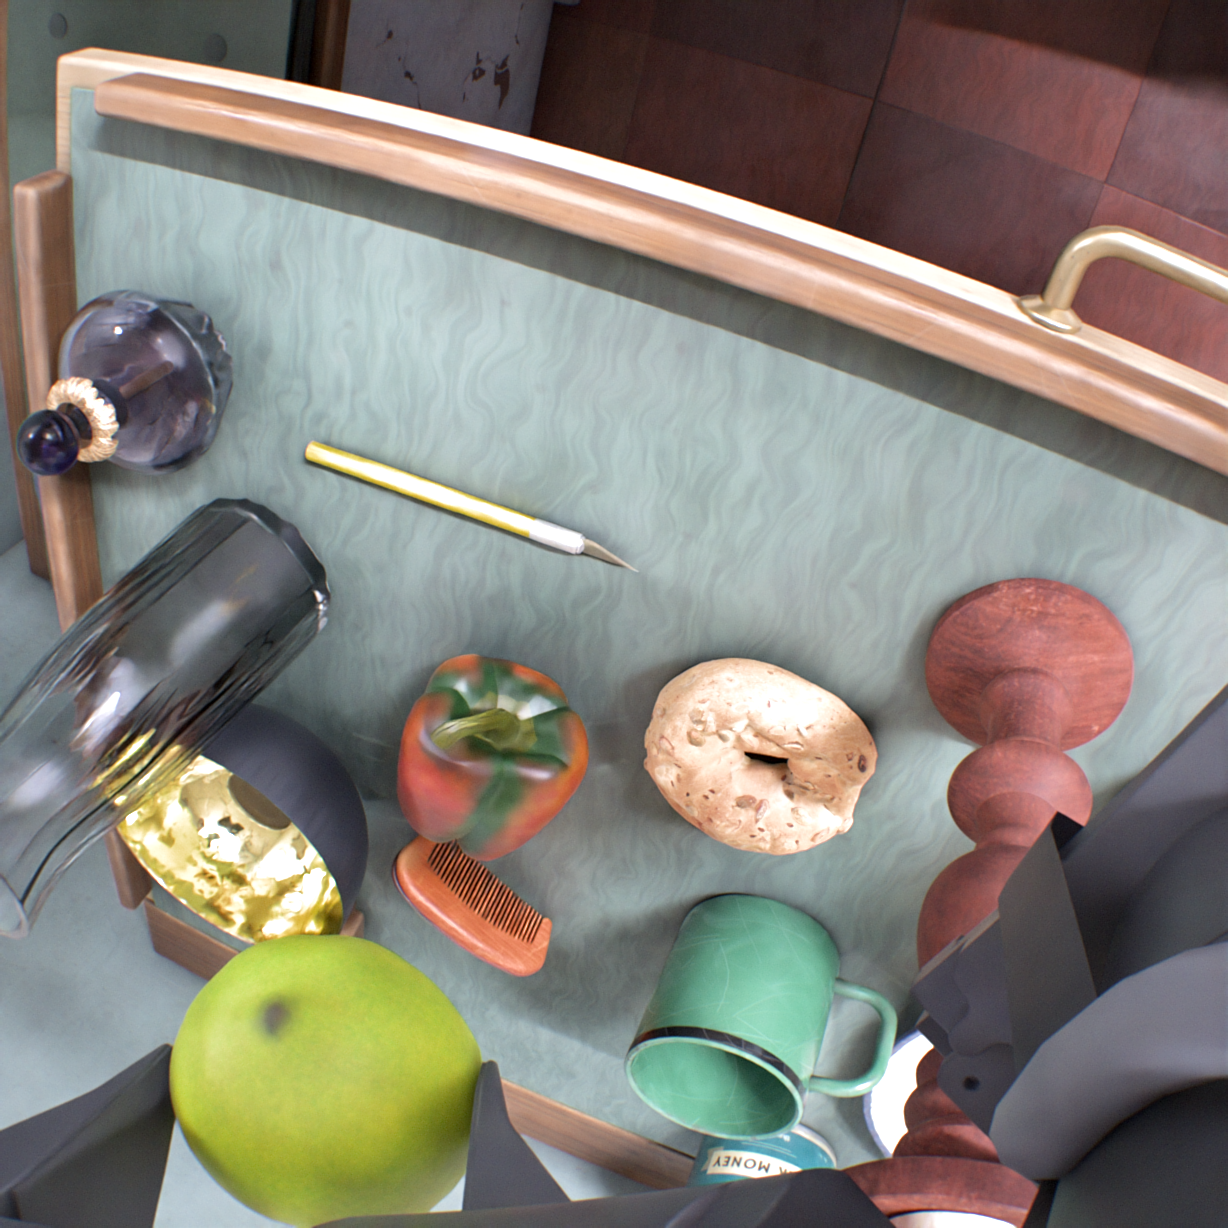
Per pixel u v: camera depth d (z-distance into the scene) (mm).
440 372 397
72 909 798
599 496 404
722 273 313
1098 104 863
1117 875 129
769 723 400
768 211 339
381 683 506
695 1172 600
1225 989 53
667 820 491
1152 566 341
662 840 500
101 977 760
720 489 385
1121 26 814
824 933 490
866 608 391
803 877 482
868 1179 202
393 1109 190
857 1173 206
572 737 432
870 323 306
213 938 732
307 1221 190
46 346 431
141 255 412
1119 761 389
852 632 399
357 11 667
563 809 512
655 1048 491
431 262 372
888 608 388
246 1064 189
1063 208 932
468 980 633
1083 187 913
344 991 200
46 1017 722
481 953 525
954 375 331
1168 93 832
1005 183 939
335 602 486
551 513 416
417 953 636
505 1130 181
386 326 393
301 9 606
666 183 341
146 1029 738
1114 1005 62
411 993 208
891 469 357
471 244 363
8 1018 712
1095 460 329
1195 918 93
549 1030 635
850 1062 553
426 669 490
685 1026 439
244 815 582
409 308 386
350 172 361
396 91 768
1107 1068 61
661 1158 689
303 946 210
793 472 371
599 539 415
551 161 339
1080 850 131
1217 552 329
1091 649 354
